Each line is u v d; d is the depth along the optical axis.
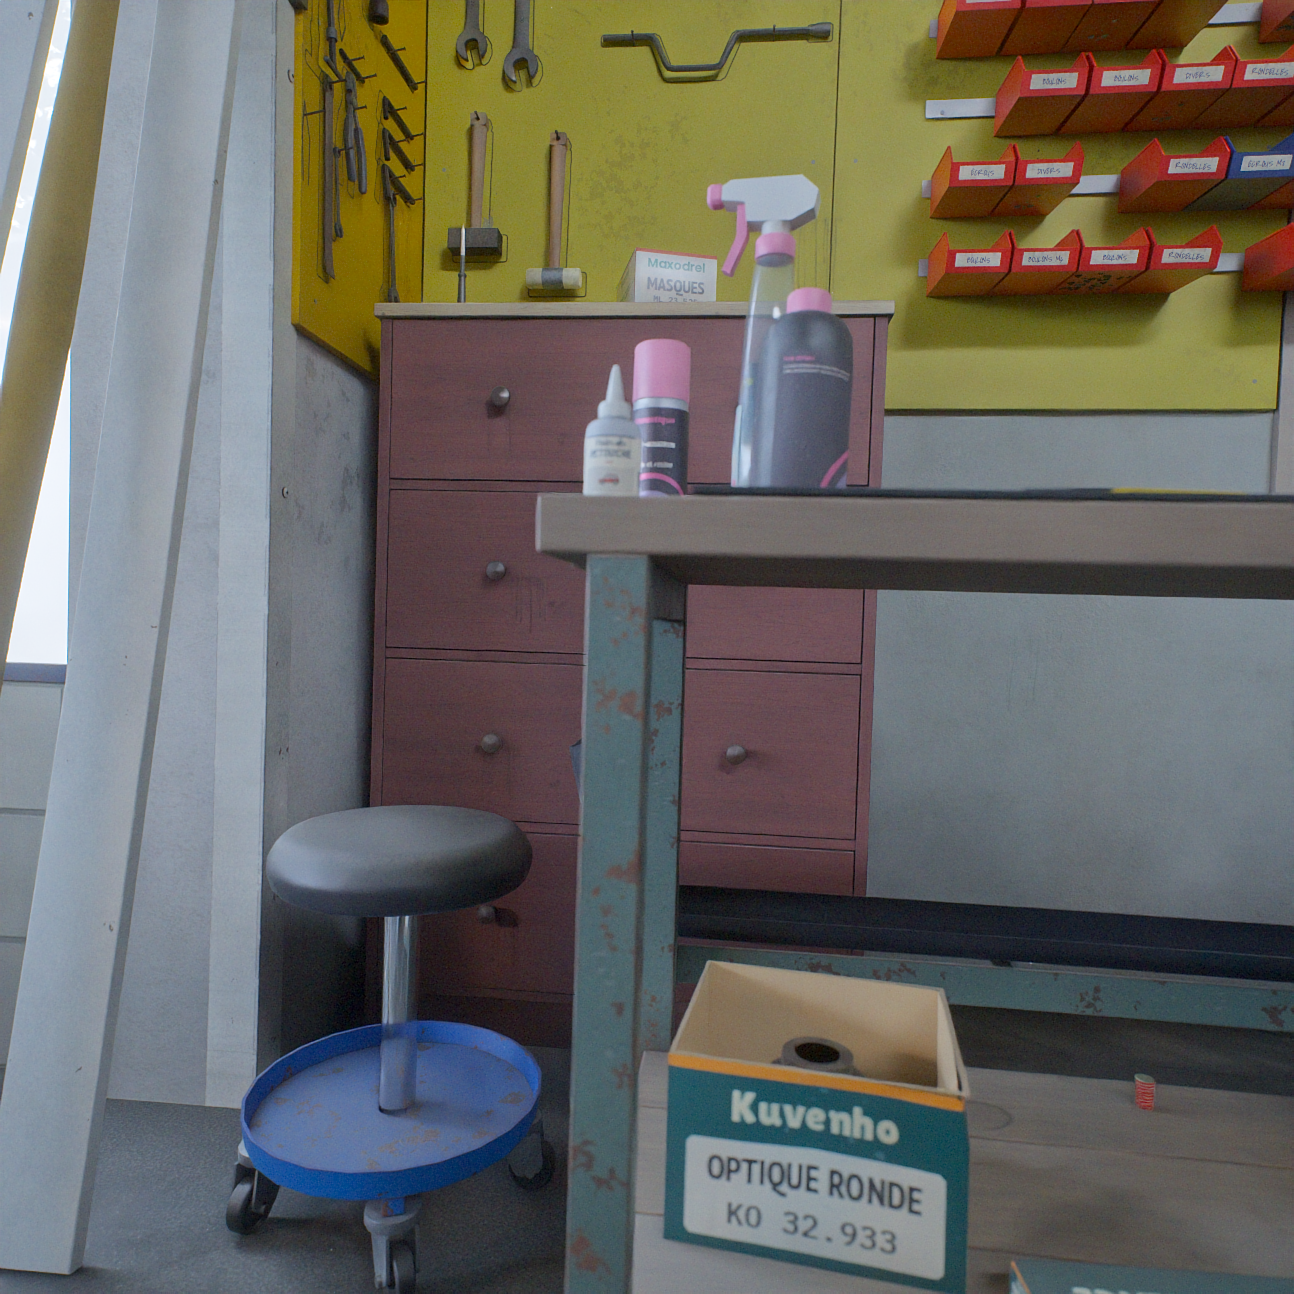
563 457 1.497
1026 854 1.773
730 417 1.467
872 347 1.441
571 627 1.502
